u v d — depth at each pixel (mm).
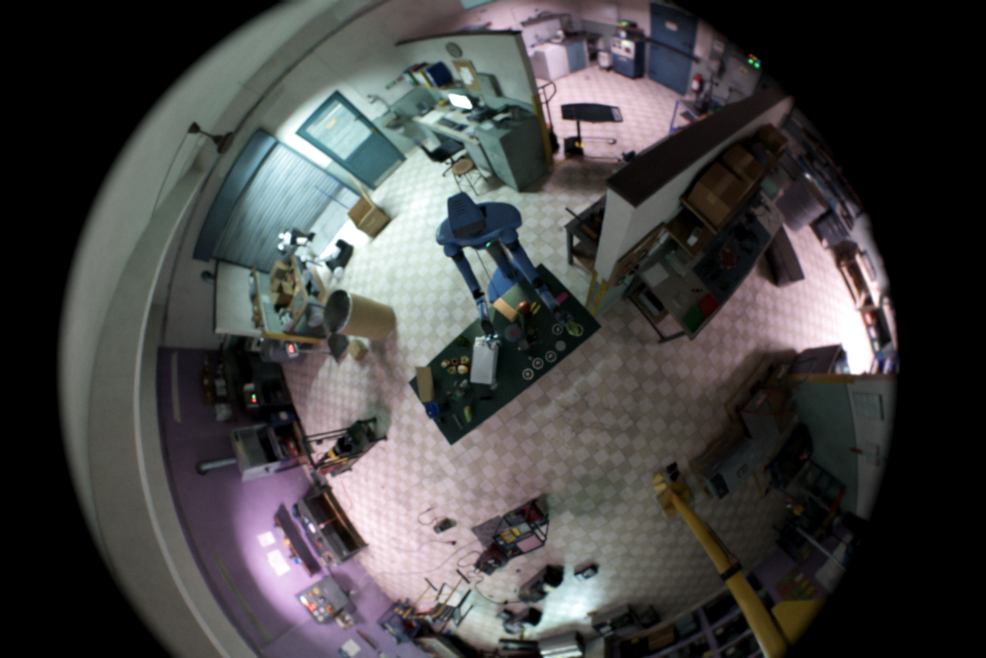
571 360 2650
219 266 2485
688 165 486
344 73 1423
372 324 3066
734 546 1643
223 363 3568
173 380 1923
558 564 2593
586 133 2453
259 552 2329
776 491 1460
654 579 2077
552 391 2719
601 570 2379
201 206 1606
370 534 3721
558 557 2602
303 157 2280
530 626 2426
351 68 1396
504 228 1491
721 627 956
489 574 2784
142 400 1252
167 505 1053
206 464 2320
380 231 3683
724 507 1829
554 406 2708
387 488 3532
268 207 2566
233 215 2166
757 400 1638
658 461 2254
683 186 671
